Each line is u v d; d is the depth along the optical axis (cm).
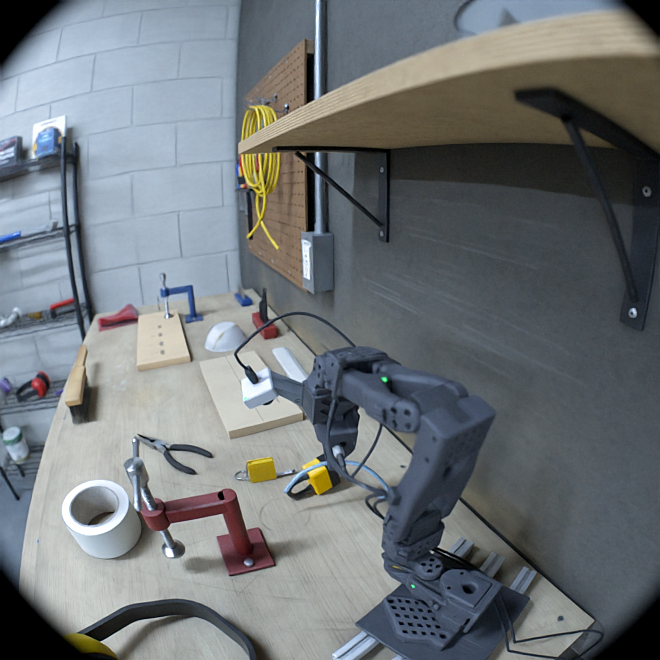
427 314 51.9
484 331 42.2
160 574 34.8
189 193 151.0
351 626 30.6
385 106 21.2
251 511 47.5
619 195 23.7
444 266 47.0
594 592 26.2
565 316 31.4
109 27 104.5
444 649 24.9
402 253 55.0
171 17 116.0
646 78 7.4
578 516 30.2
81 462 51.9
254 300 137.4
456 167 41.3
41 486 43.8
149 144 135.6
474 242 41.3
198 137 144.2
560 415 32.9
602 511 27.4
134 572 34.1
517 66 10.6
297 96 75.0
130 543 37.5
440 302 48.9
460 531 43.2
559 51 8.6
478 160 37.9
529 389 36.7
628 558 23.2
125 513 38.0
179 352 91.5
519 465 38.6
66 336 142.5
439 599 26.5
